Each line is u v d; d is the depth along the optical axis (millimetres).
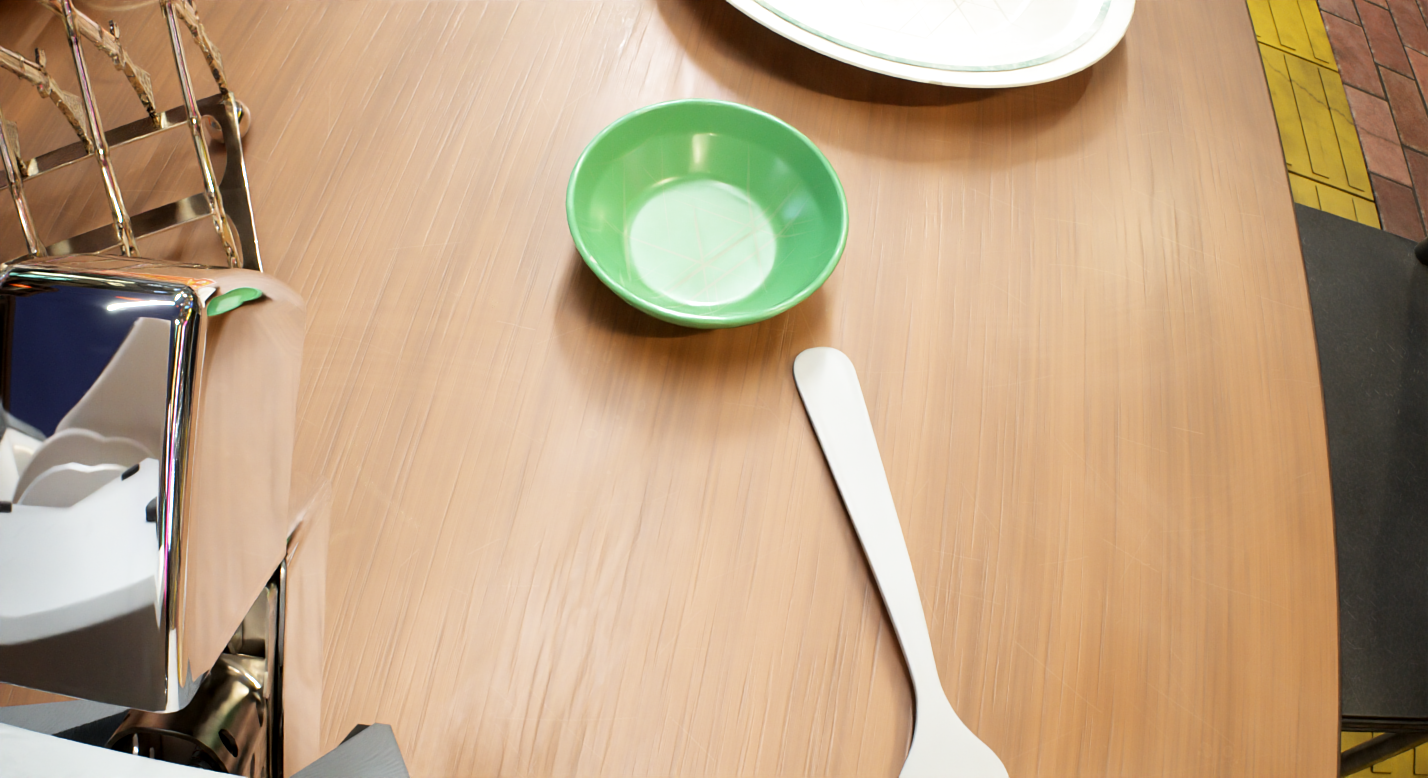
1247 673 250
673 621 246
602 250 280
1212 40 372
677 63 331
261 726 79
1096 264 309
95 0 330
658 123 294
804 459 269
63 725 76
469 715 230
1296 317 309
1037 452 276
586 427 268
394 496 254
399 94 315
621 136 289
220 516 55
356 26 329
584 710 234
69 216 284
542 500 257
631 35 336
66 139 298
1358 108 1503
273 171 297
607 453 265
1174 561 264
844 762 233
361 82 317
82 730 78
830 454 266
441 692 232
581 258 292
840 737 236
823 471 268
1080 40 333
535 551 251
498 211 297
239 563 62
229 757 67
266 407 67
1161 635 254
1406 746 615
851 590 253
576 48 331
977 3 356
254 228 268
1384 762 977
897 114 330
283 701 84
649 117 292
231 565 59
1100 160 331
